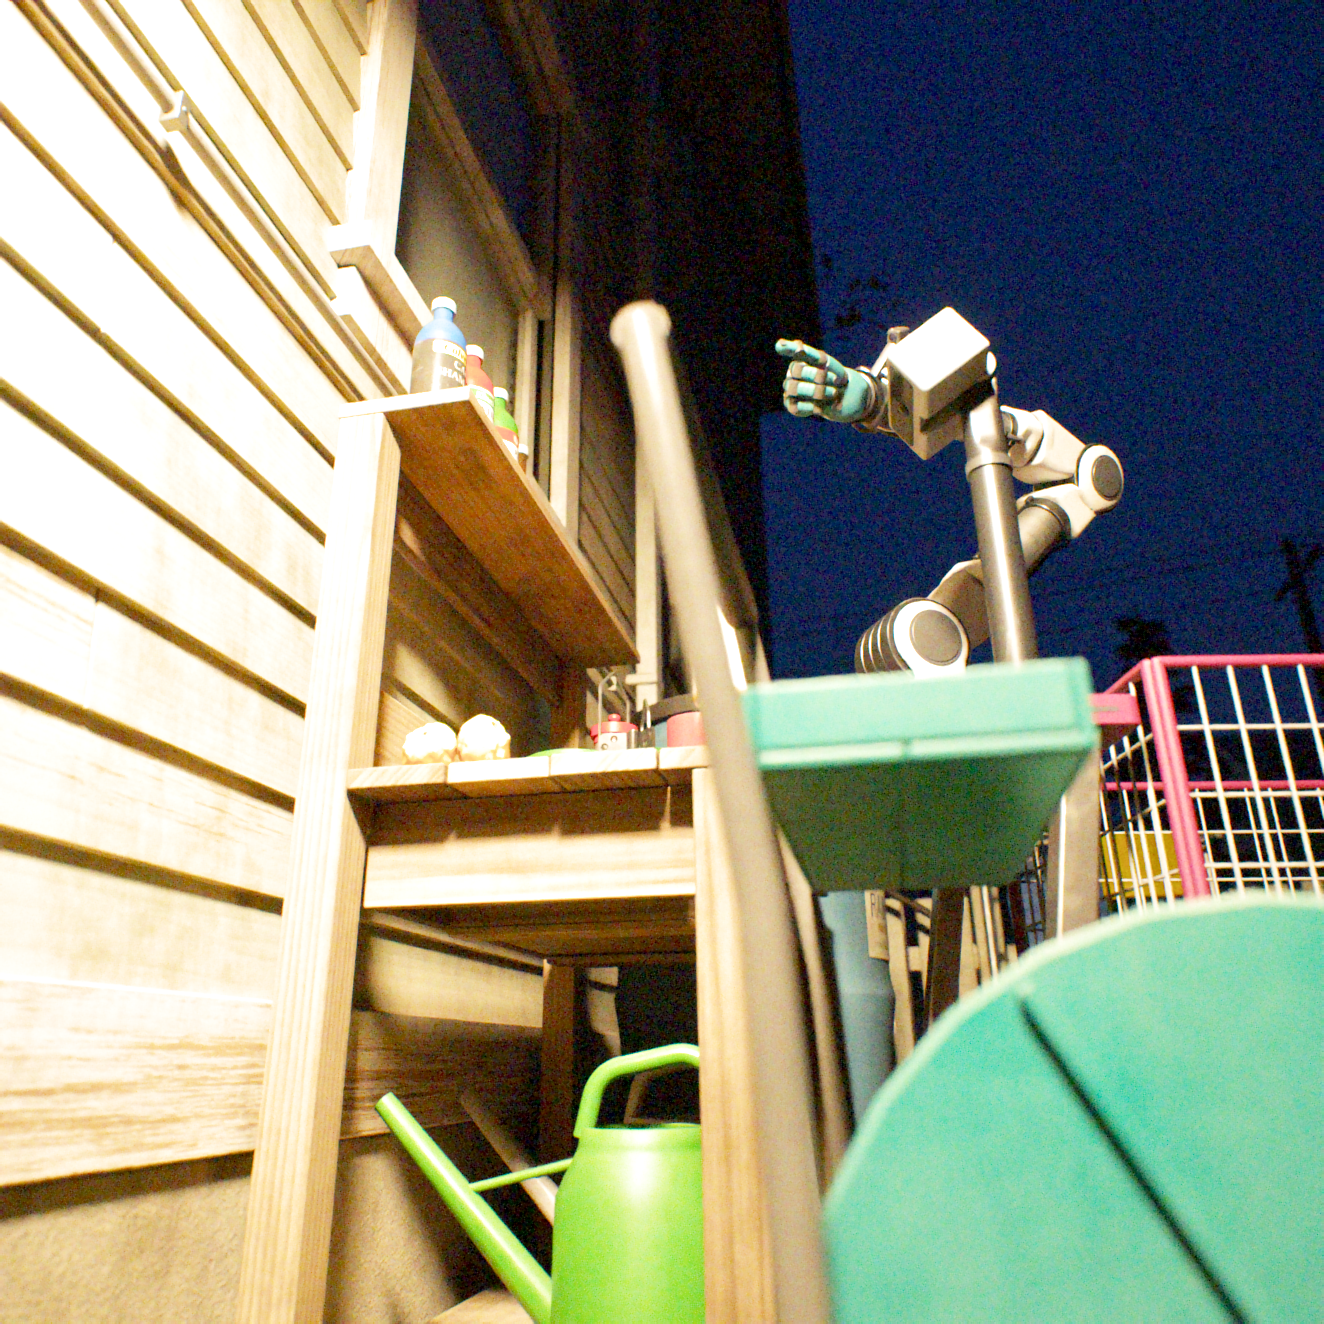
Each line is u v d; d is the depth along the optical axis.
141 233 1.050
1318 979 0.414
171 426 1.080
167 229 1.097
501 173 2.684
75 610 0.924
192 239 1.143
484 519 1.588
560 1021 1.892
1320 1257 0.383
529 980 2.000
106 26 0.975
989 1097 0.424
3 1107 0.777
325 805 1.145
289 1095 1.040
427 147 2.190
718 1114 0.947
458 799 1.181
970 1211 0.412
